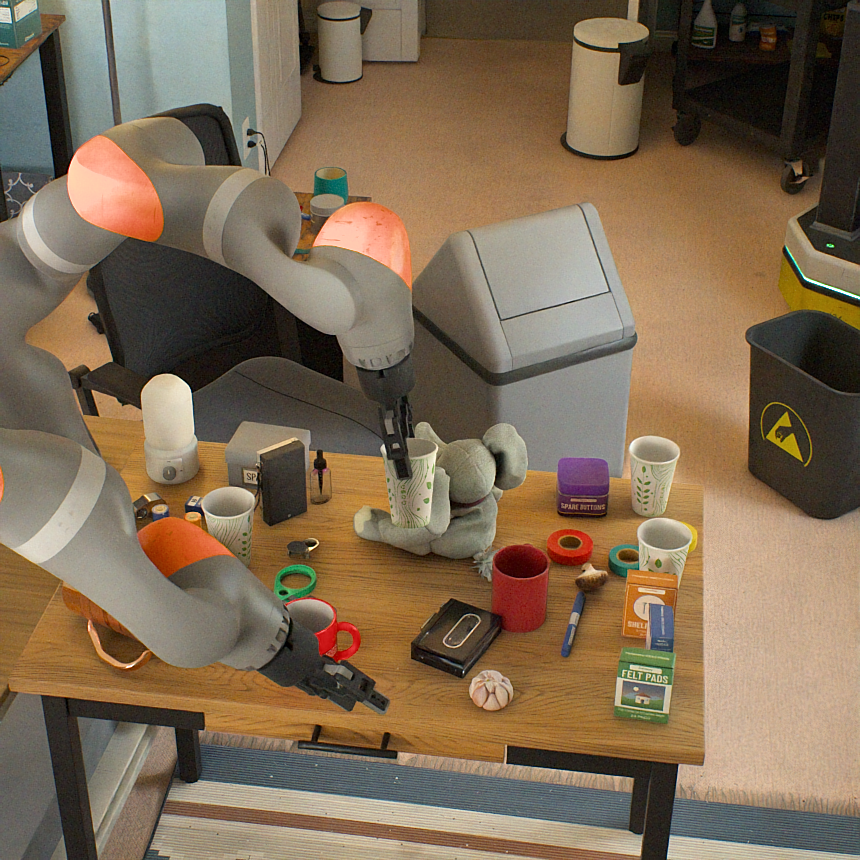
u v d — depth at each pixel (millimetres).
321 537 2447
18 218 2365
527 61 6448
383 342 2055
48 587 2448
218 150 3199
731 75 6328
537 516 2497
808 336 3888
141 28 4619
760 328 3800
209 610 1755
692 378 4329
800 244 4481
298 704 2129
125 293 3095
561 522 2484
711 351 4455
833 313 4436
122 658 2205
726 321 4604
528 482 2577
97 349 4439
